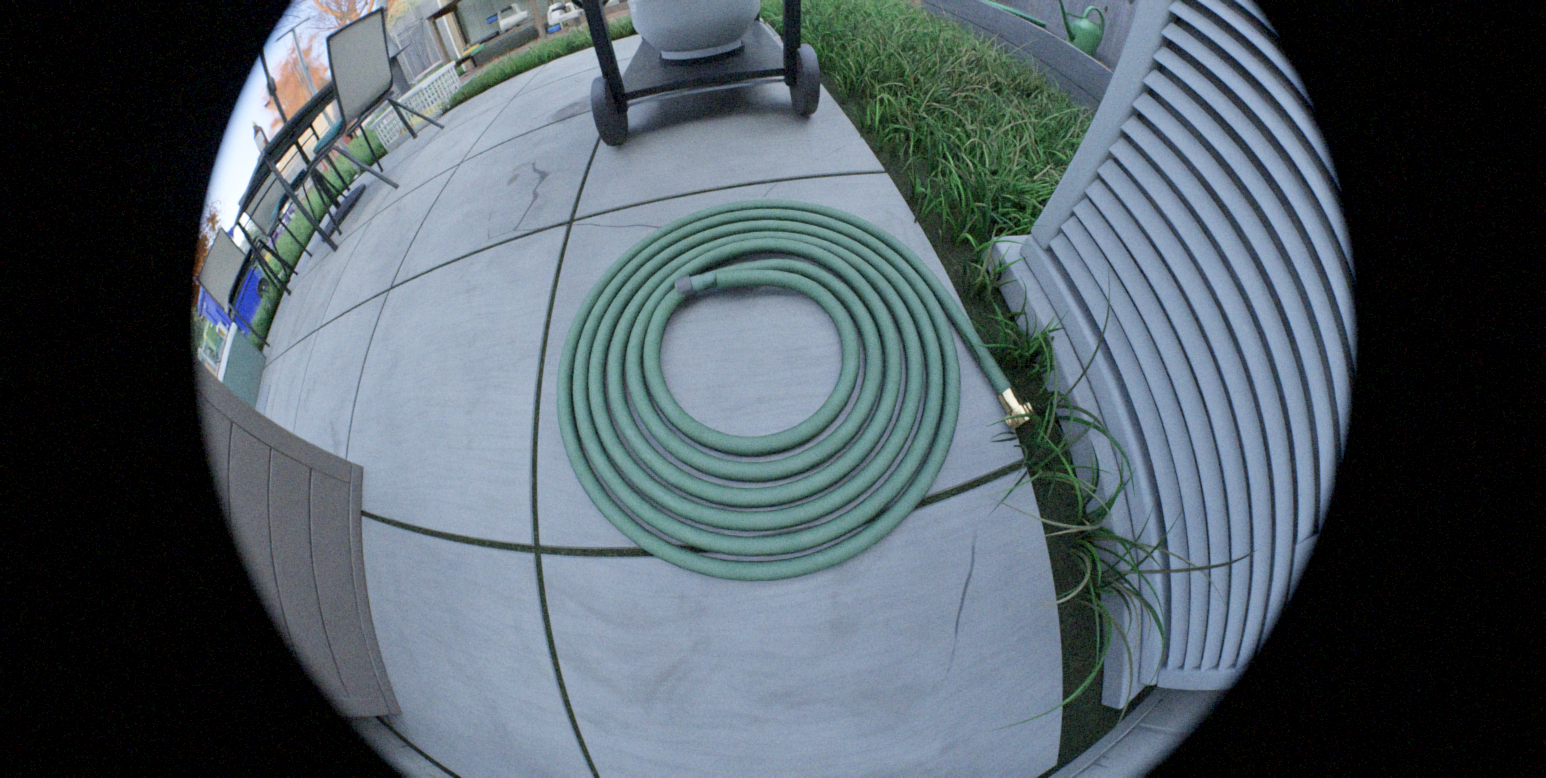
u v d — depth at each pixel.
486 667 0.200
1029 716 0.160
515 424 0.380
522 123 0.867
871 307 0.435
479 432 0.371
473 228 0.594
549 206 0.600
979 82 0.943
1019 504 0.318
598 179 0.630
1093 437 0.300
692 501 0.327
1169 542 0.165
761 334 0.440
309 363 0.420
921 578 0.290
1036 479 0.332
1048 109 0.749
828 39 0.935
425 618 0.211
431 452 0.349
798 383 0.406
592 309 0.453
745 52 0.696
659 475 0.339
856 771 0.161
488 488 0.334
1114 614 0.192
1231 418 0.122
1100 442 0.295
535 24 1.828
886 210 0.551
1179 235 0.182
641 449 0.349
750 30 0.832
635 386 0.384
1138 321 0.253
